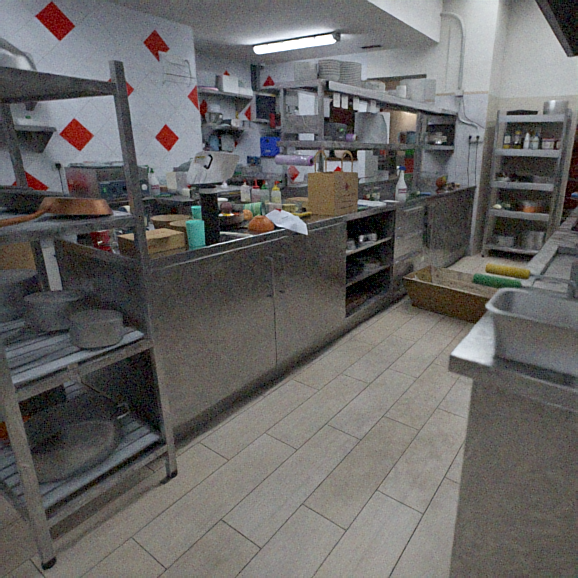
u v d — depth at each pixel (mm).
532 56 4654
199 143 4545
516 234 5046
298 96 6326
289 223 2155
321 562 1312
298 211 2480
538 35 4575
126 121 1243
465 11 4471
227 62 5773
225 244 1772
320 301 2458
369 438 1875
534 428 738
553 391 703
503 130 5007
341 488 1597
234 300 1870
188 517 1464
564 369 722
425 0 4231
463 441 1866
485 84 4537
